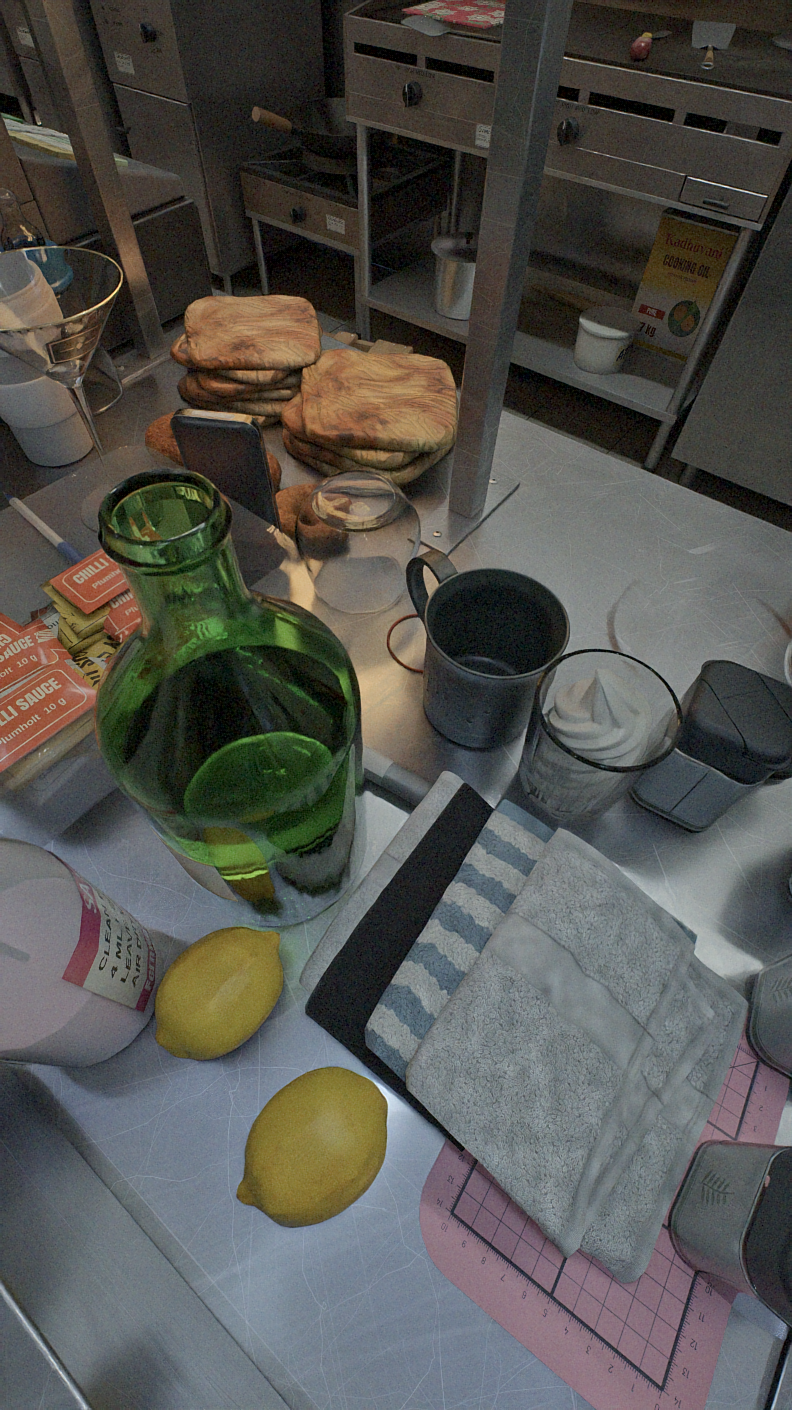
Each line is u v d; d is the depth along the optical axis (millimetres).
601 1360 257
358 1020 303
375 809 394
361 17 1576
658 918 315
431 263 2287
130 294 626
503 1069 269
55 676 375
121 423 620
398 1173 292
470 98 1539
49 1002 231
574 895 305
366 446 538
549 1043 277
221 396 596
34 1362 172
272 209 2208
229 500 442
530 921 297
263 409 607
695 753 327
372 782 404
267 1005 299
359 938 321
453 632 423
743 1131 301
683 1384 253
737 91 1249
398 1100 308
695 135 1329
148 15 1866
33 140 595
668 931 315
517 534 537
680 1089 302
